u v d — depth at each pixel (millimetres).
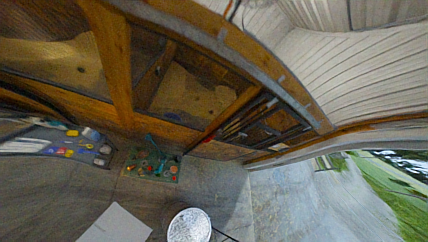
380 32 1318
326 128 1278
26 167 1175
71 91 957
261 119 1097
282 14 2360
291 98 797
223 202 2274
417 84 1062
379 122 1074
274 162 2318
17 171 1147
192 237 1071
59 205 1124
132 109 1222
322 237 3074
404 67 1130
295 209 3187
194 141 1896
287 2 1878
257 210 2521
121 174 1697
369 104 1170
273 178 3497
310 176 5197
